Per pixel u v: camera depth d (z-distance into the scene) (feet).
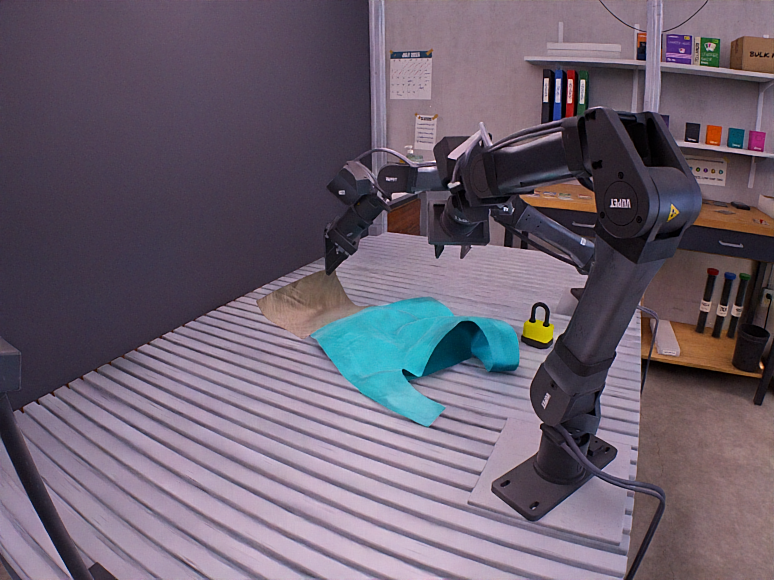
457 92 8.998
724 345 7.325
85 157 2.512
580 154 1.427
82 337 2.671
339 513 1.760
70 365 2.611
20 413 2.273
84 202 2.560
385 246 5.256
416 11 8.794
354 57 4.841
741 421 6.082
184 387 2.613
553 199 7.067
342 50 4.627
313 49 4.218
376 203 3.263
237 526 1.682
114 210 2.757
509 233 7.575
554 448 1.757
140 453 2.103
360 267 4.587
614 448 1.951
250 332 3.287
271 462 2.041
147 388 2.590
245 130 3.659
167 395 2.530
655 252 1.300
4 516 1.582
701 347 7.325
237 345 3.104
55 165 2.350
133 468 1.959
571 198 7.164
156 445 2.119
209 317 3.531
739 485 4.894
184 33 2.946
